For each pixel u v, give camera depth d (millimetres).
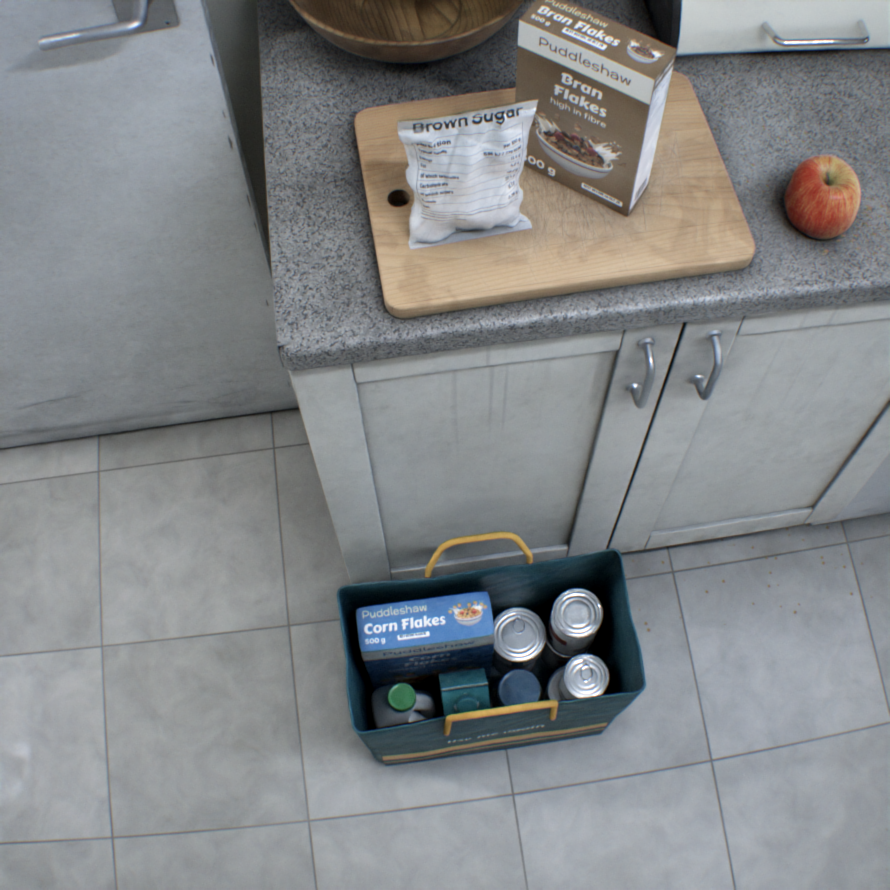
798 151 1089
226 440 1969
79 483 1939
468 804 1685
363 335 1002
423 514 1460
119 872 1640
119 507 1917
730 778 1688
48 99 1204
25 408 1845
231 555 1875
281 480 1933
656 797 1680
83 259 1495
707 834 1650
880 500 1791
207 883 1634
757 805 1666
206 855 1654
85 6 1088
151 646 1806
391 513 1442
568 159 1009
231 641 1808
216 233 1492
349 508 1389
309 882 1634
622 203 1016
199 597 1843
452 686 1549
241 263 1565
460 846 1656
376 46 1048
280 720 1749
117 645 1807
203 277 1582
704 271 1016
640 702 1748
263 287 1628
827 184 1003
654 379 1180
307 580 1853
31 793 1696
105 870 1641
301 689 1771
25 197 1354
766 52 1153
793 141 1095
